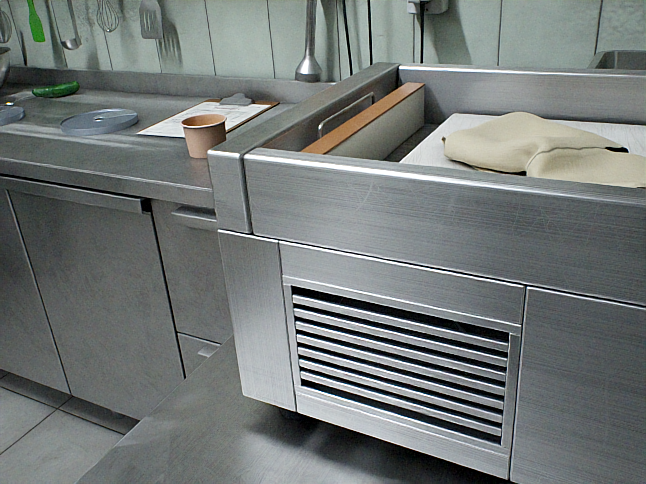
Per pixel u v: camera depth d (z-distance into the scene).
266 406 0.621
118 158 1.360
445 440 0.502
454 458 0.506
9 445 1.804
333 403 0.546
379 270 0.461
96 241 1.425
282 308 0.525
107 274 1.459
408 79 0.724
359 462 0.549
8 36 2.046
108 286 1.477
